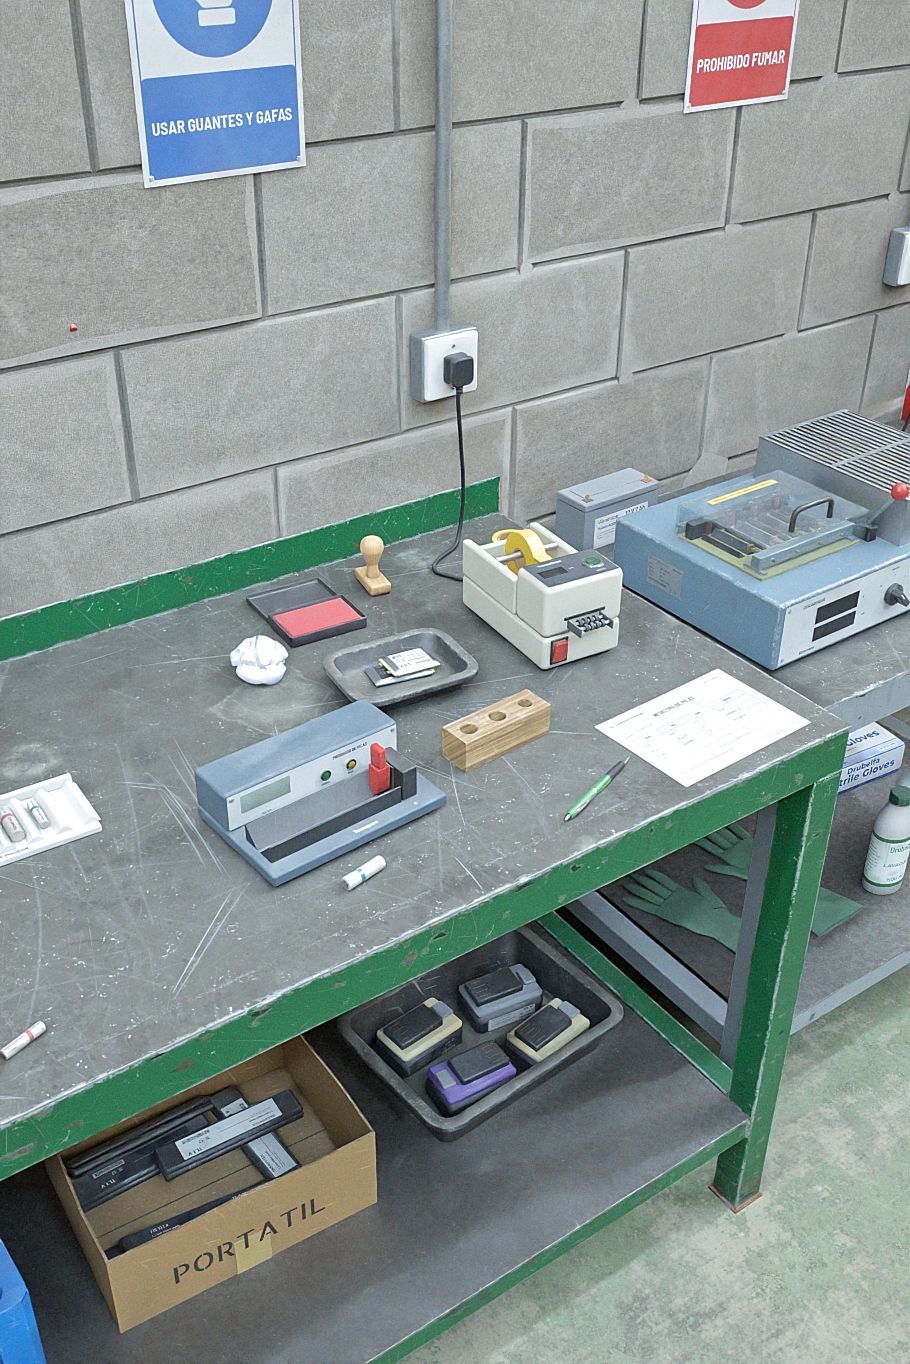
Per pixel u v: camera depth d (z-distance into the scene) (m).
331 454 1.905
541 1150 1.920
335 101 1.669
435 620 1.837
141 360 1.676
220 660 1.747
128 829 1.461
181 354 1.702
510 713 1.581
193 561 1.848
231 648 1.772
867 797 2.607
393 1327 1.697
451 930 1.369
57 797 1.493
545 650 1.706
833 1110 2.239
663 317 2.146
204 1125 1.901
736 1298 1.957
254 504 1.866
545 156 1.882
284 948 1.313
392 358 1.886
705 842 2.474
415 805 1.468
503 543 1.841
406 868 1.413
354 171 1.727
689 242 2.109
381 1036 2.029
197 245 1.649
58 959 1.298
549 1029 2.023
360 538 1.982
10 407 1.606
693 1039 2.099
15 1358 1.572
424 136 1.762
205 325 1.702
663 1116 1.972
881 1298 1.959
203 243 1.652
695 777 1.547
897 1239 2.040
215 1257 1.718
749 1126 1.979
